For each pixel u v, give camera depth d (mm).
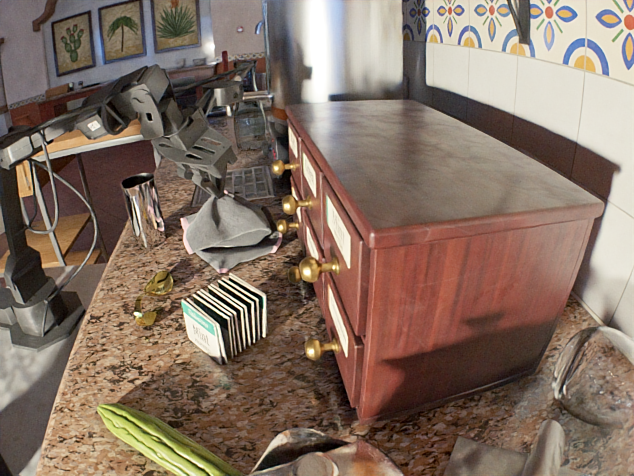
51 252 1510
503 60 535
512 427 298
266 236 630
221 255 565
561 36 388
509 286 270
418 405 324
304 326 449
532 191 262
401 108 527
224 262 552
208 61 5853
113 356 403
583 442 261
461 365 306
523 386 338
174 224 693
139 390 362
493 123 608
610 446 245
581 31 348
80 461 275
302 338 431
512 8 435
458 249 242
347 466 185
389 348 276
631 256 341
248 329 411
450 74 718
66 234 1658
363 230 231
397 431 315
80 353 404
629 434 248
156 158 1320
